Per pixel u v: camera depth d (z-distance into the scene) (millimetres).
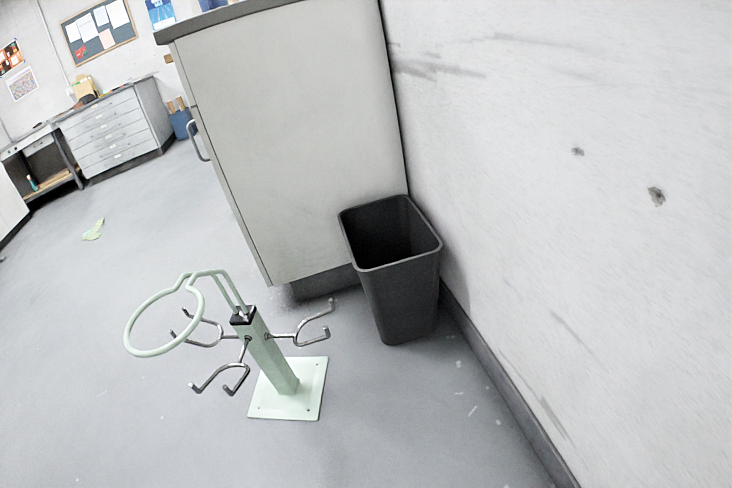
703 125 183
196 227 1774
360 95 829
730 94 151
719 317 207
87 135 2957
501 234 578
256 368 970
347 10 700
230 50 686
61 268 1794
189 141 3560
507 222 545
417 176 917
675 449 268
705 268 215
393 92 845
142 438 815
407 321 894
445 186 754
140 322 1229
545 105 361
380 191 1003
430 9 517
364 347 966
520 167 459
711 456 216
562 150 362
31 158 3379
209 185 2242
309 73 766
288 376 851
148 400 923
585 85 290
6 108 2914
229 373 969
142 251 1700
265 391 895
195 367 1007
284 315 1127
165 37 620
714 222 198
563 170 373
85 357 1115
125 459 762
